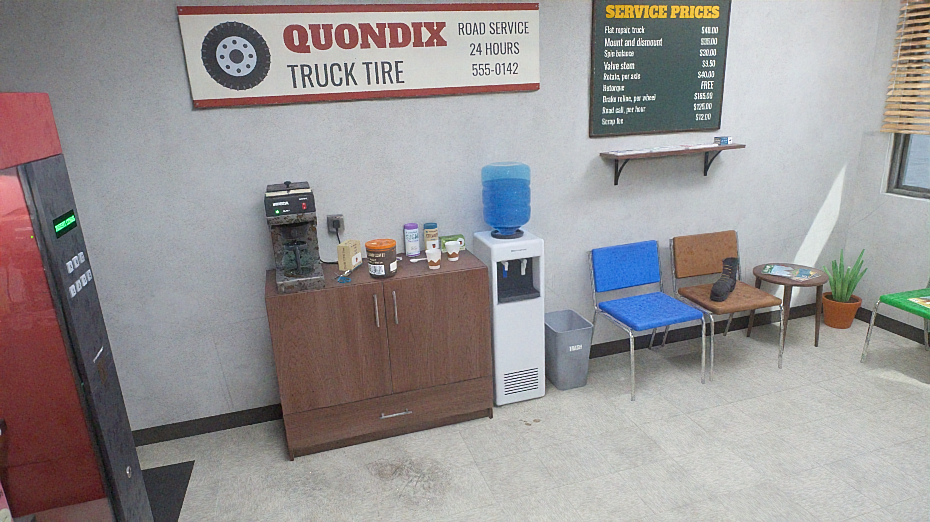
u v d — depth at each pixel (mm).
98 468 1502
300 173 3027
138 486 1699
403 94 3047
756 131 3811
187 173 2868
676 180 3727
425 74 3053
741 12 3544
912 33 3729
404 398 3038
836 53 3836
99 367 1514
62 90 2622
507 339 3250
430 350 3009
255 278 3102
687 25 3444
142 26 2648
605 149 3517
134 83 2699
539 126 3352
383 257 2843
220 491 2762
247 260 3065
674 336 4062
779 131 3866
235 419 3274
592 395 3447
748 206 3956
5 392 1385
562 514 2512
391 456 2966
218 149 2880
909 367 3584
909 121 3727
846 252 4326
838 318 4134
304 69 2872
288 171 3007
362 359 2909
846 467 2717
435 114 3155
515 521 2485
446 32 3028
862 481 2619
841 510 2454
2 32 2501
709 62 3555
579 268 3687
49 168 1370
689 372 3657
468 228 3389
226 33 2730
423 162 3206
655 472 2750
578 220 3592
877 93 3944
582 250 3658
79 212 2772
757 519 2429
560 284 3676
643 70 3437
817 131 3961
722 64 3585
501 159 3336
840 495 2540
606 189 3593
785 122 3861
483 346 3096
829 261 4319
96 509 1420
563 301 3717
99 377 1510
